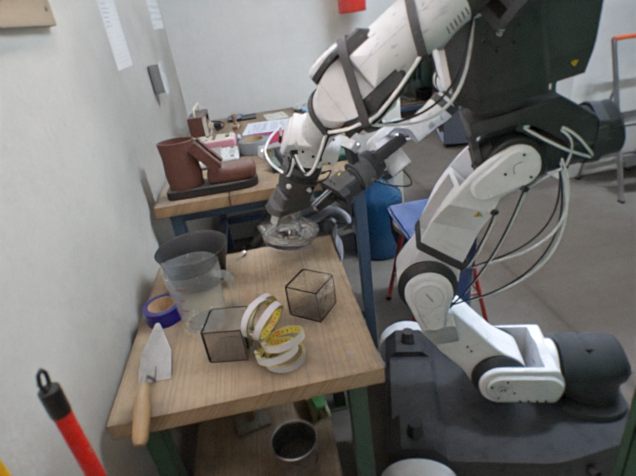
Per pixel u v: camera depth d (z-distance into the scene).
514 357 1.158
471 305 1.904
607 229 2.308
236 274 1.171
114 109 1.197
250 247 1.770
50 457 0.632
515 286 1.982
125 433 0.783
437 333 1.113
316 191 1.411
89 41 1.102
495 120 0.873
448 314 1.070
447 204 0.954
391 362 1.406
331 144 0.922
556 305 1.834
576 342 1.158
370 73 0.629
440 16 0.603
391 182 2.491
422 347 1.423
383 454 1.337
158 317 0.984
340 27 2.324
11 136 0.684
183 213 1.336
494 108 0.849
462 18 0.617
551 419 1.178
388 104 0.643
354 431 0.926
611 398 1.158
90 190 0.942
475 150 0.939
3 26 0.690
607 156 2.814
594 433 1.127
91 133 1.005
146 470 0.962
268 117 2.252
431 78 4.919
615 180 2.817
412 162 3.602
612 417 1.145
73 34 1.008
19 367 0.601
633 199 2.562
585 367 1.127
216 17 2.216
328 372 0.816
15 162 0.682
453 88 0.848
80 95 0.983
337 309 0.981
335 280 1.085
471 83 0.812
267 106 2.441
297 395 0.806
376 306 1.982
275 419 1.236
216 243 1.191
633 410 0.683
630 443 0.705
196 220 2.083
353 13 2.304
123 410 0.798
